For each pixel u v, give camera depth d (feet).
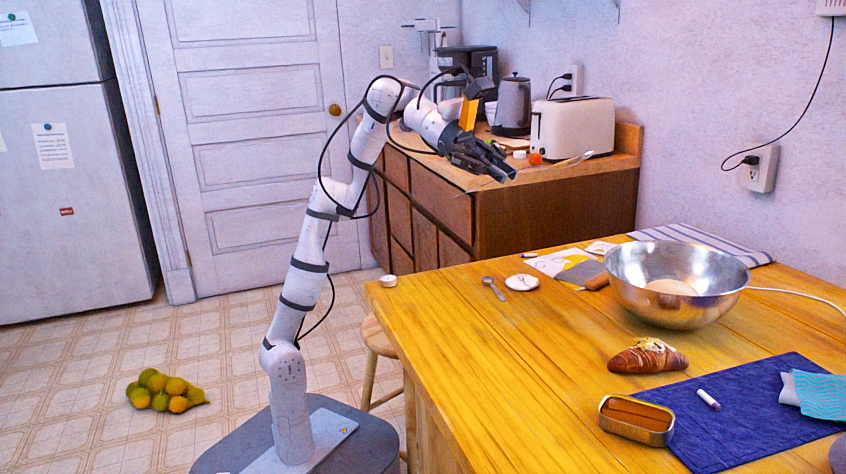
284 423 4.575
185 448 6.438
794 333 3.491
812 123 4.283
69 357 8.392
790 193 4.549
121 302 9.679
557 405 2.944
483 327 3.727
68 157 8.708
